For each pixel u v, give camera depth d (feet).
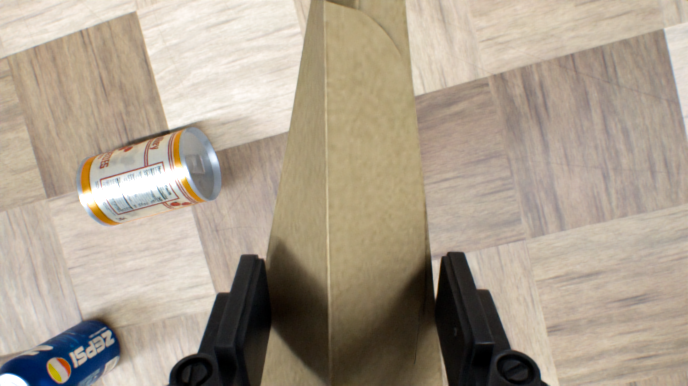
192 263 1.626
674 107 1.381
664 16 1.360
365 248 0.451
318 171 0.419
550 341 1.496
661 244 1.424
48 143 1.652
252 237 1.589
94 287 1.685
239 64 1.537
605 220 1.438
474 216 1.488
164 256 1.637
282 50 1.514
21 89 1.646
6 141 1.673
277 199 0.515
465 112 1.460
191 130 1.462
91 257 1.674
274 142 1.547
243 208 1.583
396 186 0.461
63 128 1.639
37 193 1.677
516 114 1.441
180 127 1.584
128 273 1.662
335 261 0.429
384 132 0.436
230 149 1.569
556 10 1.397
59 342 1.475
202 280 1.628
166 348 1.672
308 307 0.473
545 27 1.406
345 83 0.394
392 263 0.481
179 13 1.545
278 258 0.521
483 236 1.491
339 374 0.464
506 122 1.448
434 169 1.490
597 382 1.490
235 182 1.578
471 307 0.425
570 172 1.438
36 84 1.636
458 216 1.495
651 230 1.424
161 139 1.404
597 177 1.429
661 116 1.389
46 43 1.616
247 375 0.419
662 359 1.457
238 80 1.542
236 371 0.403
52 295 1.711
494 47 1.430
